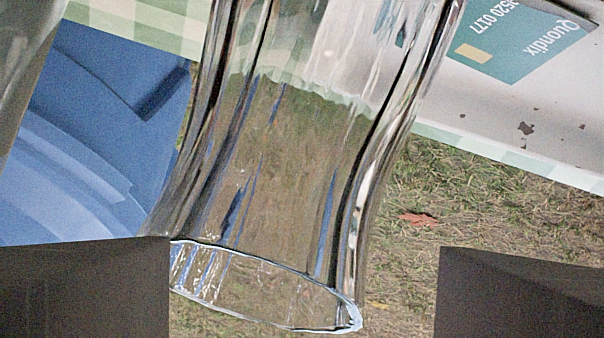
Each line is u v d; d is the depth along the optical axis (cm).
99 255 10.0
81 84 127.5
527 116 75.5
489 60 71.0
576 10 65.1
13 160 123.4
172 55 143.2
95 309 9.5
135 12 78.8
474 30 68.8
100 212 129.9
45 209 127.7
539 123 75.5
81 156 123.4
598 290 8.8
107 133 130.2
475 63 71.7
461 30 69.1
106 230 133.9
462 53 71.2
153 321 11.5
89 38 130.4
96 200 127.5
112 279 10.0
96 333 9.6
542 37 67.4
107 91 130.1
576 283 9.2
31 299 8.0
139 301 10.9
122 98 134.5
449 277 11.6
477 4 66.5
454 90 75.5
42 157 122.5
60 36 127.9
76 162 123.2
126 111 132.5
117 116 131.3
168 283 12.0
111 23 81.0
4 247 10.1
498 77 72.4
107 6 79.2
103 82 130.1
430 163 291.4
